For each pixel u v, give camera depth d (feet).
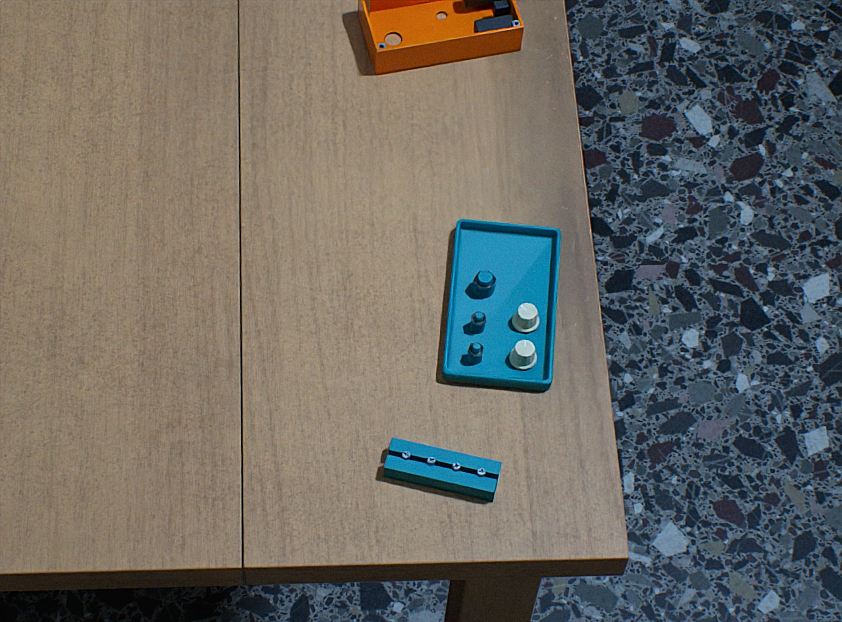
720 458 7.303
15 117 4.886
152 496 4.359
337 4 5.089
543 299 4.628
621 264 7.735
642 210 7.868
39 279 4.645
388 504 4.359
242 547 4.336
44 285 4.636
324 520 4.336
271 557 4.289
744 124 8.096
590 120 8.093
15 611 6.945
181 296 4.627
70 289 4.632
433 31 5.038
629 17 8.377
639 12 8.392
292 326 4.590
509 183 4.809
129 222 4.732
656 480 7.251
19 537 4.303
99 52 4.995
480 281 4.587
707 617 6.977
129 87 4.940
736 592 7.028
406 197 4.782
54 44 5.006
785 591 7.033
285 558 4.288
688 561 7.087
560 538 4.323
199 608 6.962
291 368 4.532
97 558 4.281
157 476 4.385
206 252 4.691
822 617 6.984
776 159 8.008
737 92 8.180
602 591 7.021
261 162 4.829
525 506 4.362
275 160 4.832
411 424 4.463
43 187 4.780
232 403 4.483
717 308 7.638
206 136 4.866
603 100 8.147
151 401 4.482
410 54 4.929
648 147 8.028
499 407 4.489
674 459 7.297
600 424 4.471
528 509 4.358
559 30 5.057
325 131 4.880
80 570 4.266
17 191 4.772
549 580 7.040
